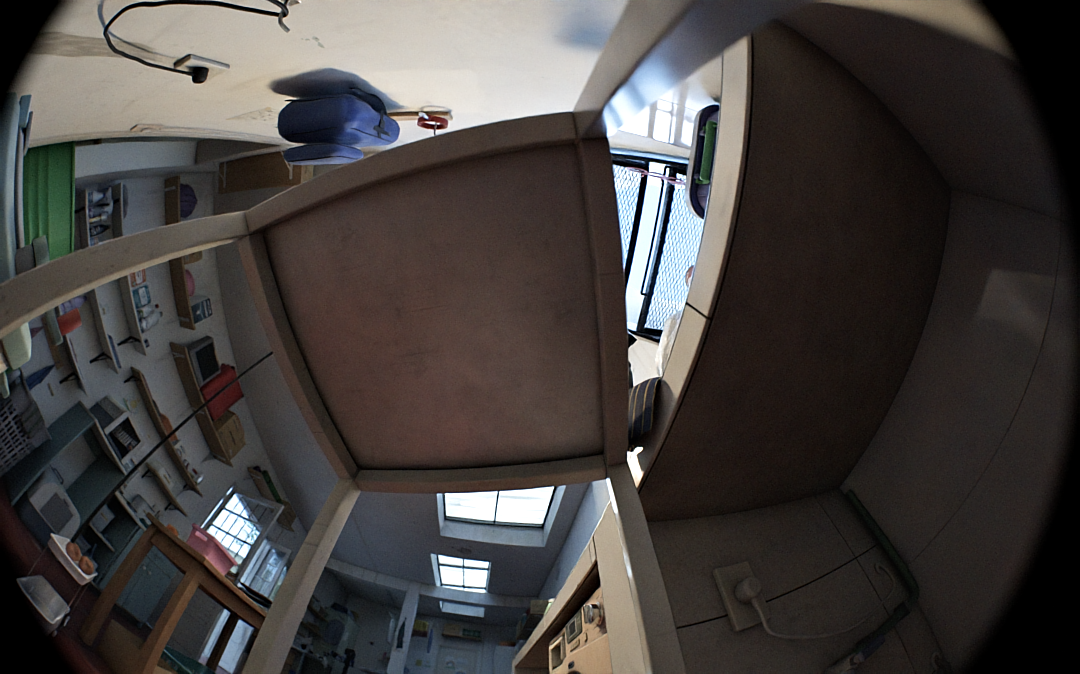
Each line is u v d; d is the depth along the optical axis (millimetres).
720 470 405
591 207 290
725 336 320
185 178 1471
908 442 302
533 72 547
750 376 340
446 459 456
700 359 333
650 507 433
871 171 223
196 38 176
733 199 267
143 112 296
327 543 339
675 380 367
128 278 1015
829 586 251
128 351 1155
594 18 307
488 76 590
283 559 2615
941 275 251
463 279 351
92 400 763
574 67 494
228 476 2273
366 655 3571
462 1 289
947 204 200
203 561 552
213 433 1948
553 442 437
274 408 2704
